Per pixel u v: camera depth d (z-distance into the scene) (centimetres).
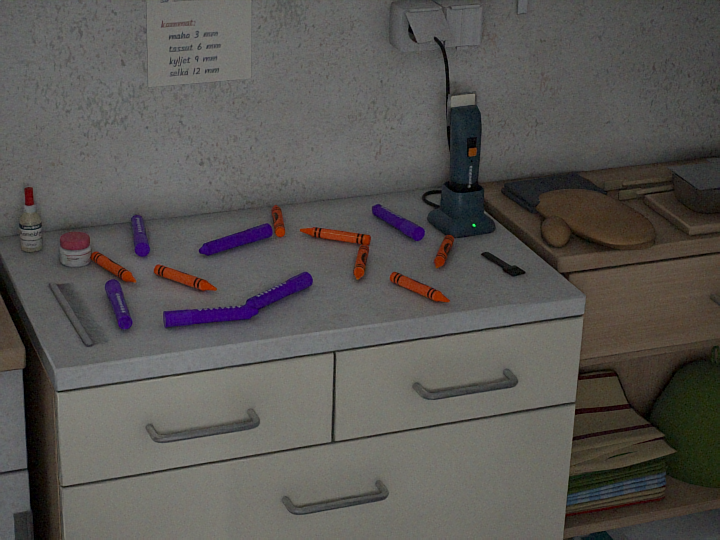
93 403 199.6
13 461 209.0
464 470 223.9
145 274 221.7
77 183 233.2
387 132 247.8
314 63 239.2
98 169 233.5
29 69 224.4
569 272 233.4
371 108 245.3
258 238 232.2
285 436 211.4
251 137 240.1
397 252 230.9
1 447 207.6
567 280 224.0
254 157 241.5
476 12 240.2
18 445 208.4
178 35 230.0
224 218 240.4
